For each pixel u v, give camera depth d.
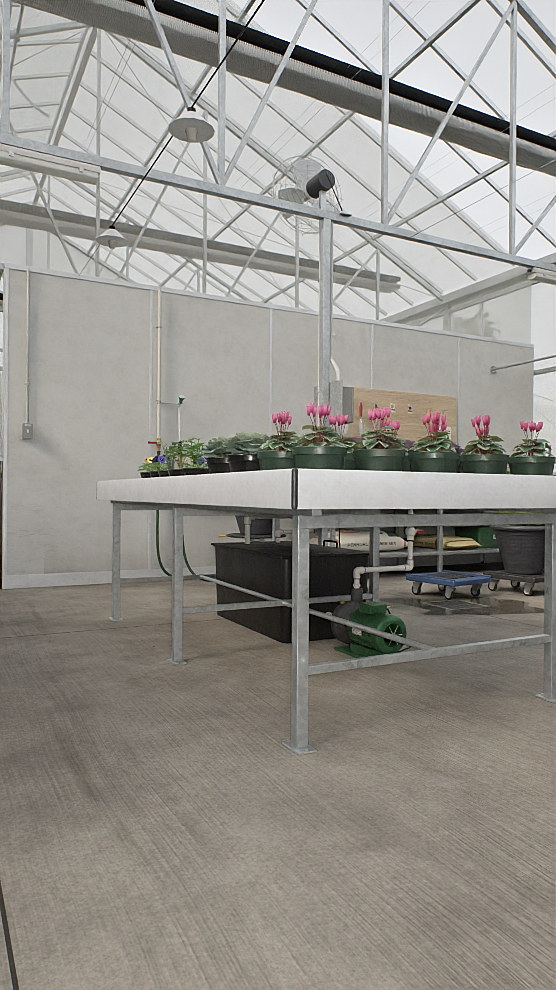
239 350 5.964
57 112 8.747
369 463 2.035
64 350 5.268
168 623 3.772
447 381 7.079
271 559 3.367
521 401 7.583
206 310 5.818
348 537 5.815
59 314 5.249
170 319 5.668
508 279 7.934
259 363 6.056
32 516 5.162
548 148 5.401
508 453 7.493
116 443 5.460
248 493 2.045
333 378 6.422
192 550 5.767
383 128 4.426
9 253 11.694
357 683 2.600
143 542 5.567
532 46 5.328
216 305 5.861
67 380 5.279
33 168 3.407
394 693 2.473
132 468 5.522
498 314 8.221
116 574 3.869
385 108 4.421
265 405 6.086
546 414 7.567
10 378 5.085
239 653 3.075
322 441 1.973
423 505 1.993
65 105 8.412
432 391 6.985
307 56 4.305
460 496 2.060
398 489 1.950
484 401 7.323
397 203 4.473
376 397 6.630
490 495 2.118
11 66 6.982
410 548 3.349
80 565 5.331
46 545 5.211
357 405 6.526
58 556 5.252
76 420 5.312
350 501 1.873
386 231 4.420
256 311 6.040
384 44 4.422
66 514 5.279
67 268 12.149
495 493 2.128
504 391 7.461
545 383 7.582
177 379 5.698
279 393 6.152
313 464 1.928
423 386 6.930
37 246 11.908
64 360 5.268
